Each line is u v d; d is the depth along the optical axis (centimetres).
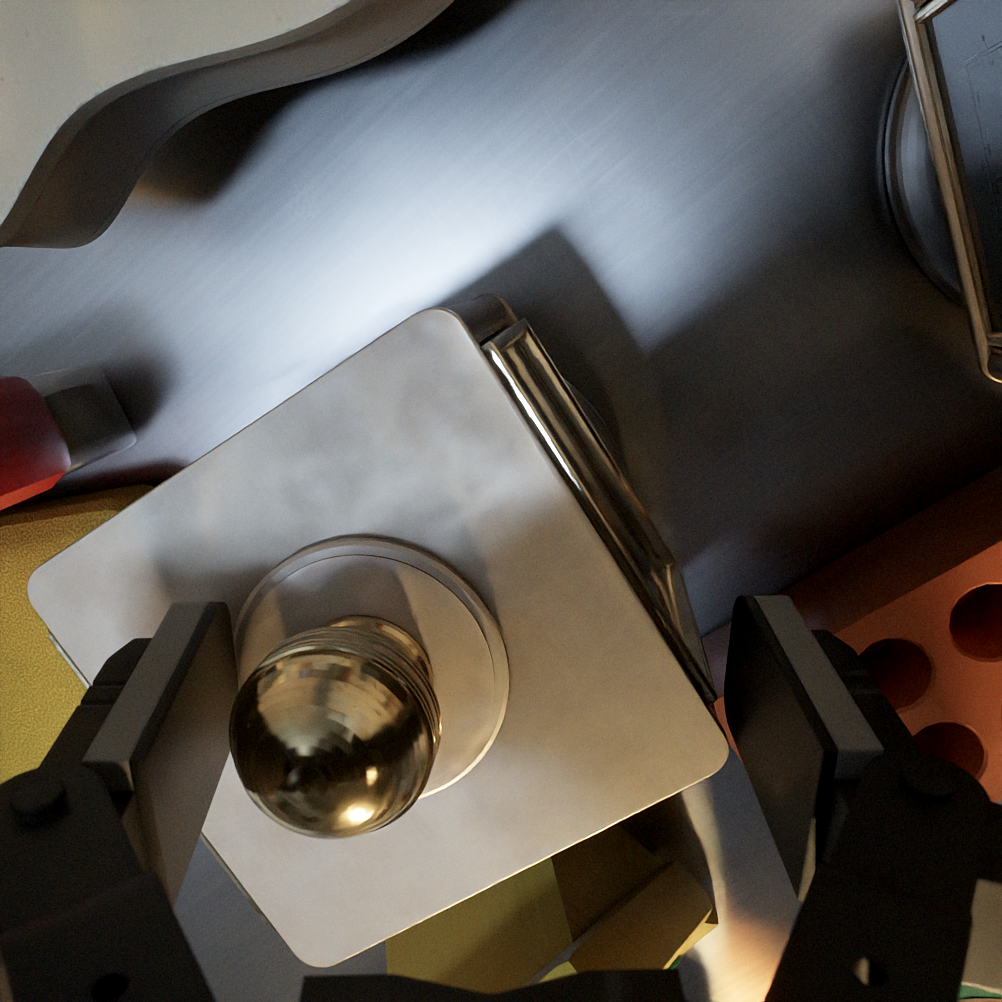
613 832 24.2
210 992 6.9
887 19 19.7
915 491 21.9
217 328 22.7
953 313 20.9
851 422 21.7
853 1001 6.8
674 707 13.8
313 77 16.8
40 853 8.8
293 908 15.3
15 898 8.3
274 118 21.4
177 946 7.2
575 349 21.9
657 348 21.8
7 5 13.5
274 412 13.4
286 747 11.0
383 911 15.2
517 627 13.8
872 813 9.3
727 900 25.0
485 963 20.6
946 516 21.0
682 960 25.6
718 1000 25.7
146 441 23.5
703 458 22.3
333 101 21.2
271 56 15.0
